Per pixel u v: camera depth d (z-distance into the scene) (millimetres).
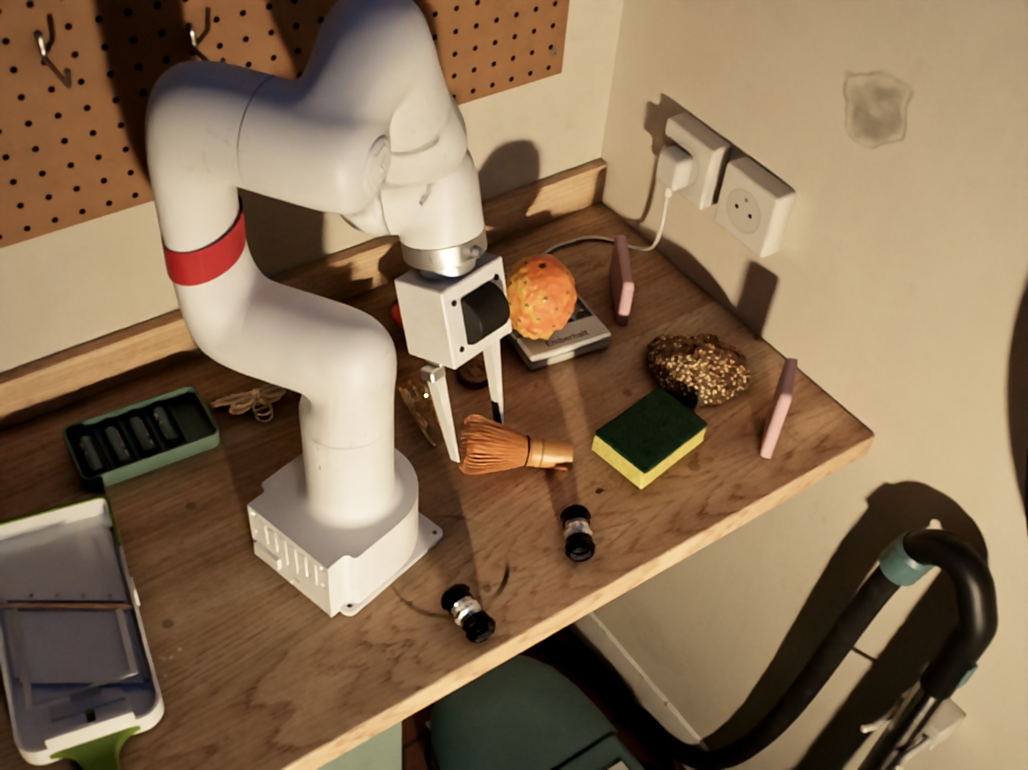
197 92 752
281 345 892
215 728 954
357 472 971
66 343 1164
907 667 1345
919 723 1245
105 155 1026
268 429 1188
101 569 1045
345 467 964
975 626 1128
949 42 978
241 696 976
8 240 1024
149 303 1193
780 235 1232
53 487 1119
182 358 1245
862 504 1300
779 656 1563
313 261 1291
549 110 1356
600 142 1447
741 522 1170
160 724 954
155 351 1217
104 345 1174
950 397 1130
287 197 766
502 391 1247
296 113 738
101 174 1036
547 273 1185
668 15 1258
